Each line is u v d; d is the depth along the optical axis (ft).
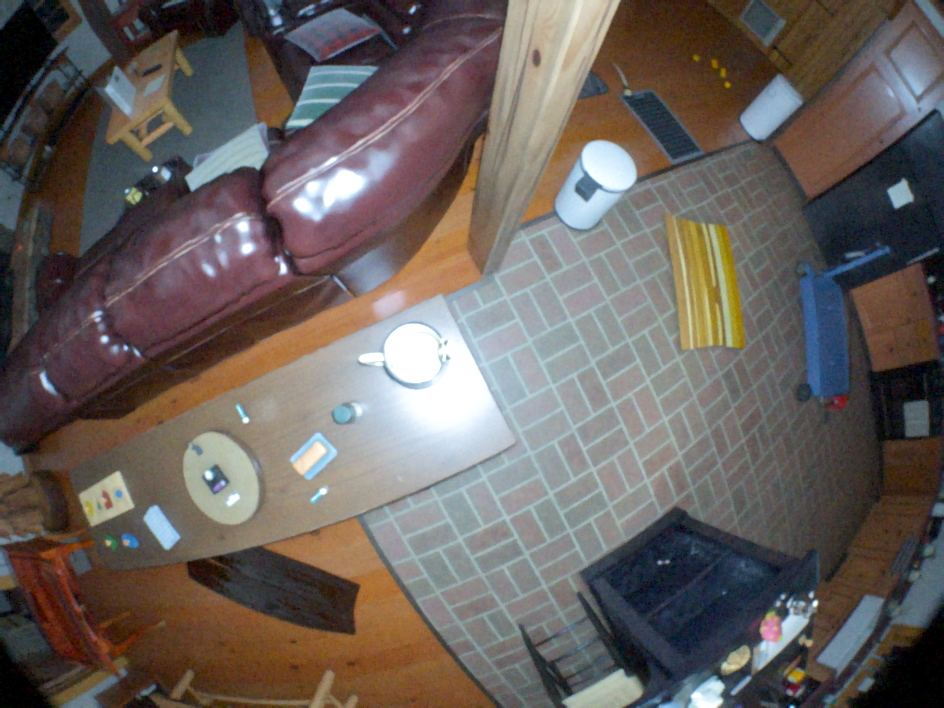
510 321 5.277
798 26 6.041
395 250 4.385
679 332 5.348
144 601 3.443
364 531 4.413
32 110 4.295
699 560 3.687
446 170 2.644
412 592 4.188
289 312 4.257
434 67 2.228
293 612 3.890
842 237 5.087
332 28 4.367
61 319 1.651
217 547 2.122
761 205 6.201
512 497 4.645
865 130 3.426
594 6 1.226
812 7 4.778
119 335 1.927
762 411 5.037
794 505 4.503
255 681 3.264
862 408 5.054
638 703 1.382
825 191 5.726
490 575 4.312
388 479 2.397
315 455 2.284
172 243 1.831
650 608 3.323
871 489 4.387
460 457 2.462
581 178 4.390
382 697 3.471
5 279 3.702
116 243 3.195
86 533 3.628
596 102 6.514
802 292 5.425
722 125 6.756
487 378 5.061
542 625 4.059
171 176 3.688
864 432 4.878
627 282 5.516
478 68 2.332
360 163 2.037
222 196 1.944
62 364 1.613
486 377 5.064
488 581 4.283
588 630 4.010
